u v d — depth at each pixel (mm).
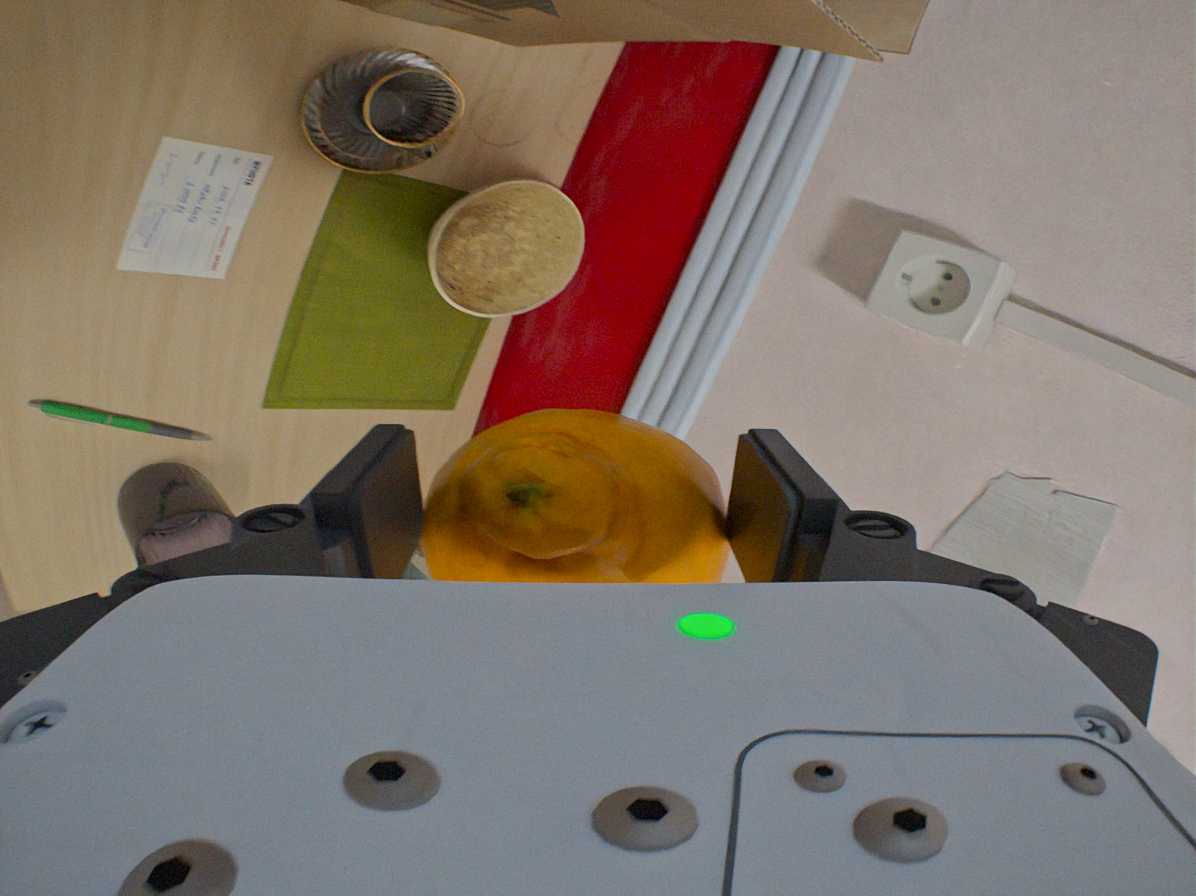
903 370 374
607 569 118
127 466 404
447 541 128
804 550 97
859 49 220
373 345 487
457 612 58
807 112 365
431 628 55
